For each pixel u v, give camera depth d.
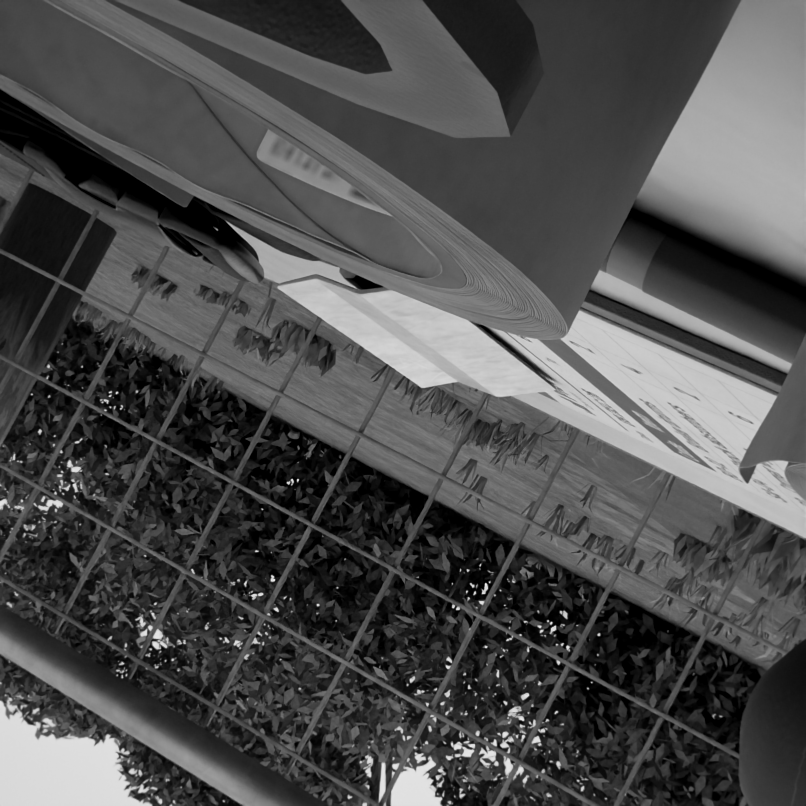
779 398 0.246
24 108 0.694
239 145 0.264
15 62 0.260
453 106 0.117
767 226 0.339
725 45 0.258
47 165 0.654
